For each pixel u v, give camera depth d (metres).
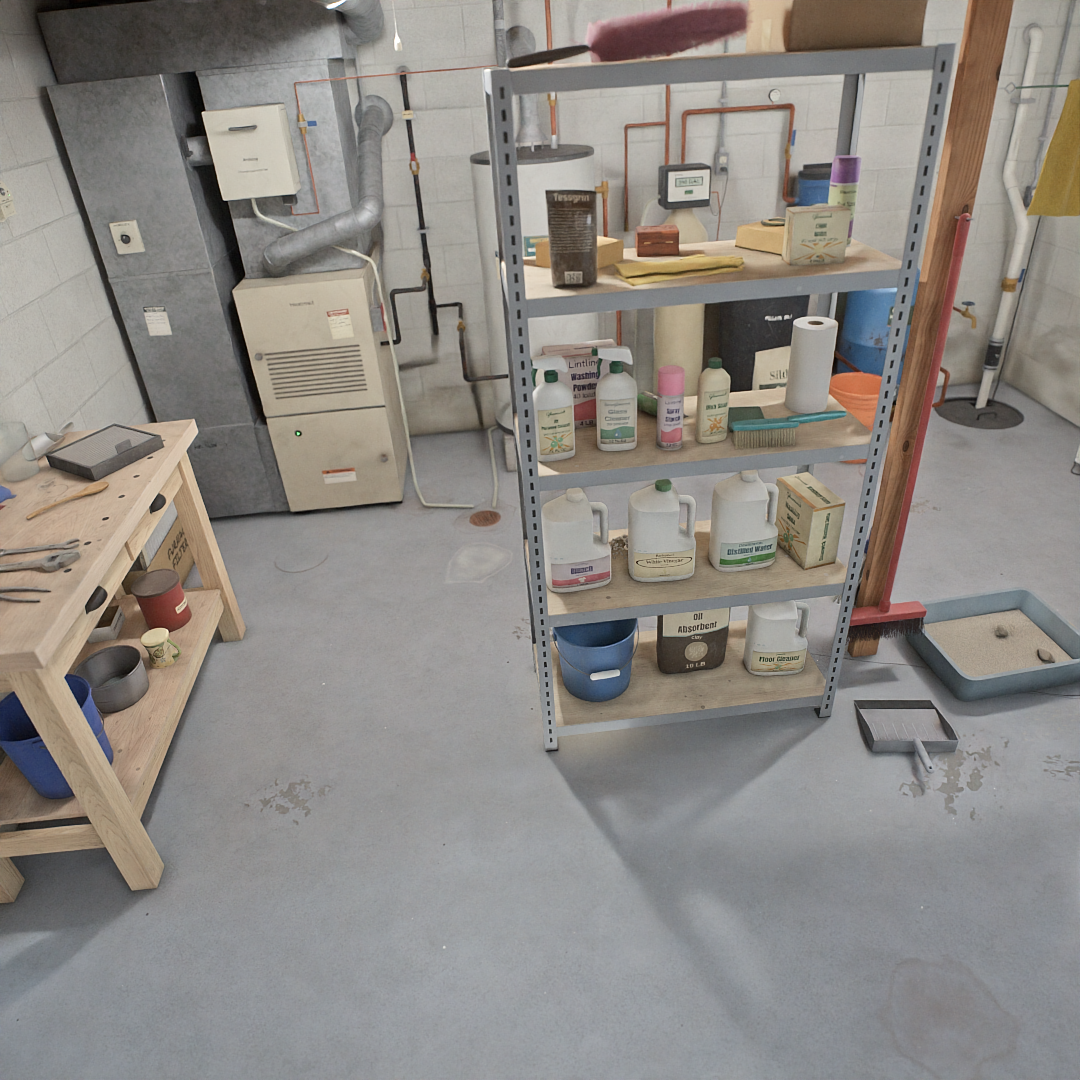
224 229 3.282
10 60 2.552
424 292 3.965
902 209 3.967
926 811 2.083
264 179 2.907
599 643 2.531
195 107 3.045
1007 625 2.635
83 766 1.769
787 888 1.923
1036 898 1.847
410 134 3.499
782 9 1.483
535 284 1.722
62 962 1.862
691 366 3.971
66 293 2.808
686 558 2.135
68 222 2.864
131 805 1.945
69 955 1.877
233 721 2.544
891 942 1.786
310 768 2.354
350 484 3.602
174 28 2.791
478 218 3.388
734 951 1.797
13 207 2.449
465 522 3.535
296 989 1.782
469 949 1.842
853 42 1.486
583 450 1.954
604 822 2.127
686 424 2.047
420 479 3.920
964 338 4.386
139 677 2.281
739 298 1.668
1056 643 2.553
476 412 4.344
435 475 3.947
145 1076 1.632
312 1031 1.699
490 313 3.580
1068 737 2.260
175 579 2.547
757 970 1.755
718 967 1.767
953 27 3.534
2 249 2.432
